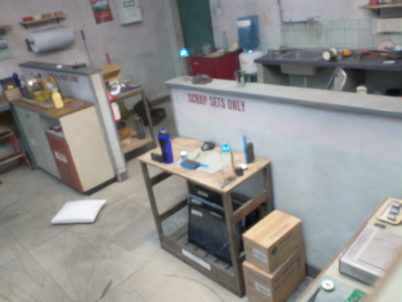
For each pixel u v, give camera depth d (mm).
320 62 3508
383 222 1426
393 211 1448
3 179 4166
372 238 1244
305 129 1785
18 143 4235
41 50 4284
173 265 2472
